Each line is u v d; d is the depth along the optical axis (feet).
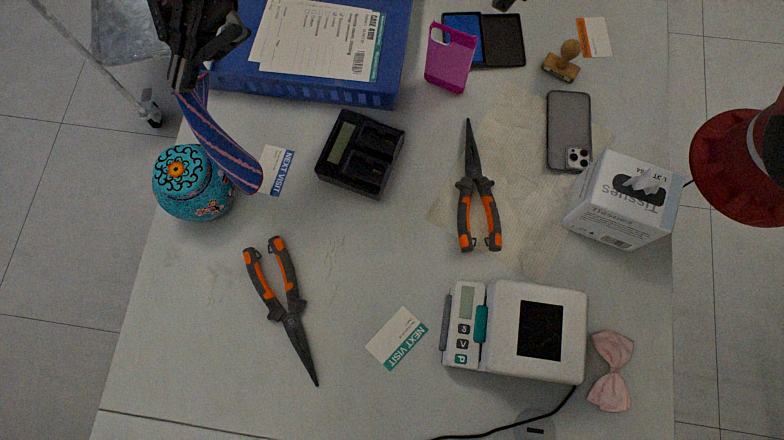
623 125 2.641
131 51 4.274
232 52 2.805
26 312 4.877
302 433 2.230
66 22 5.872
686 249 4.932
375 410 2.252
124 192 5.227
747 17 5.705
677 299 4.790
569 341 1.936
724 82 5.468
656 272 2.409
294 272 2.385
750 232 4.969
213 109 2.716
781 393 4.527
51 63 5.710
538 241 2.465
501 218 2.503
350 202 2.544
